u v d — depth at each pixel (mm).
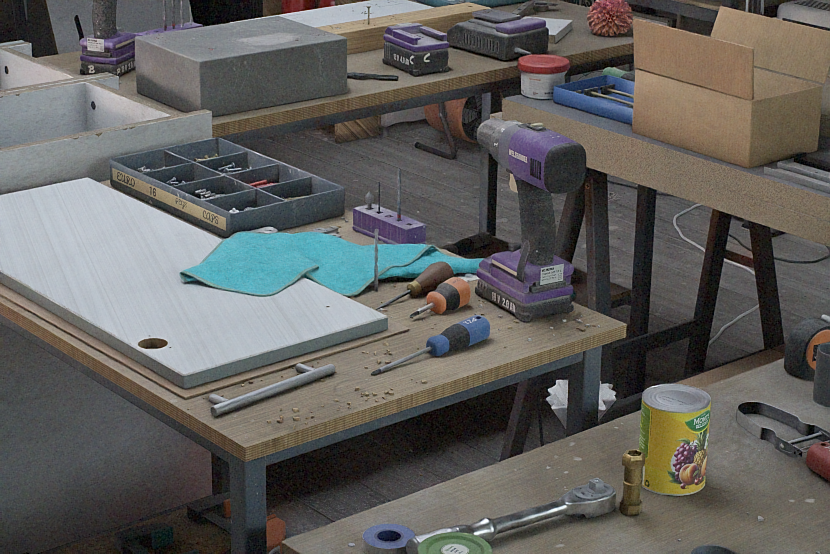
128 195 2782
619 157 3156
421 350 2206
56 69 3208
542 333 2288
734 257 3753
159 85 3191
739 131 2959
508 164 2306
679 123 3059
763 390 2333
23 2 4670
